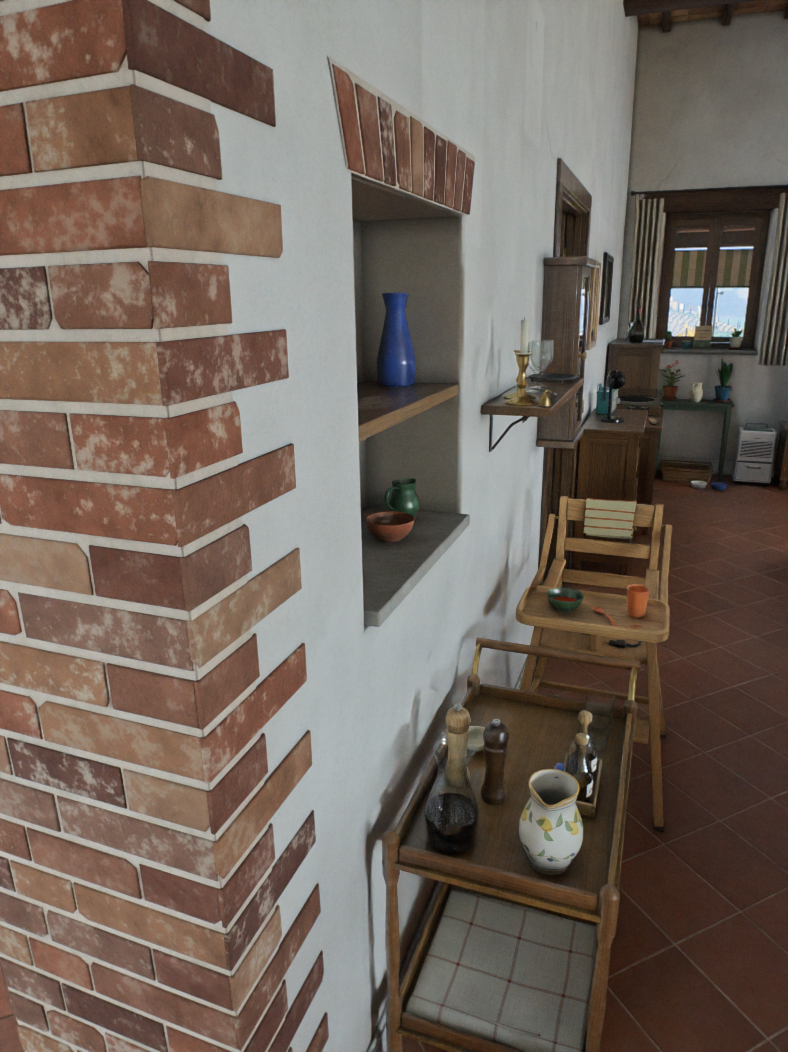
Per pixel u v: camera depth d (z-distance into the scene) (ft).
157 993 3.283
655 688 7.503
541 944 5.493
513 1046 4.715
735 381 21.831
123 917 3.199
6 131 2.225
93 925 3.322
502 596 8.215
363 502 6.257
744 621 12.548
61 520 2.621
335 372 3.503
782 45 19.019
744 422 22.072
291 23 2.813
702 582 14.274
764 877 7.015
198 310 2.413
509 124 6.431
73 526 2.609
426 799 5.012
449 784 5.149
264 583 3.012
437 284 5.584
